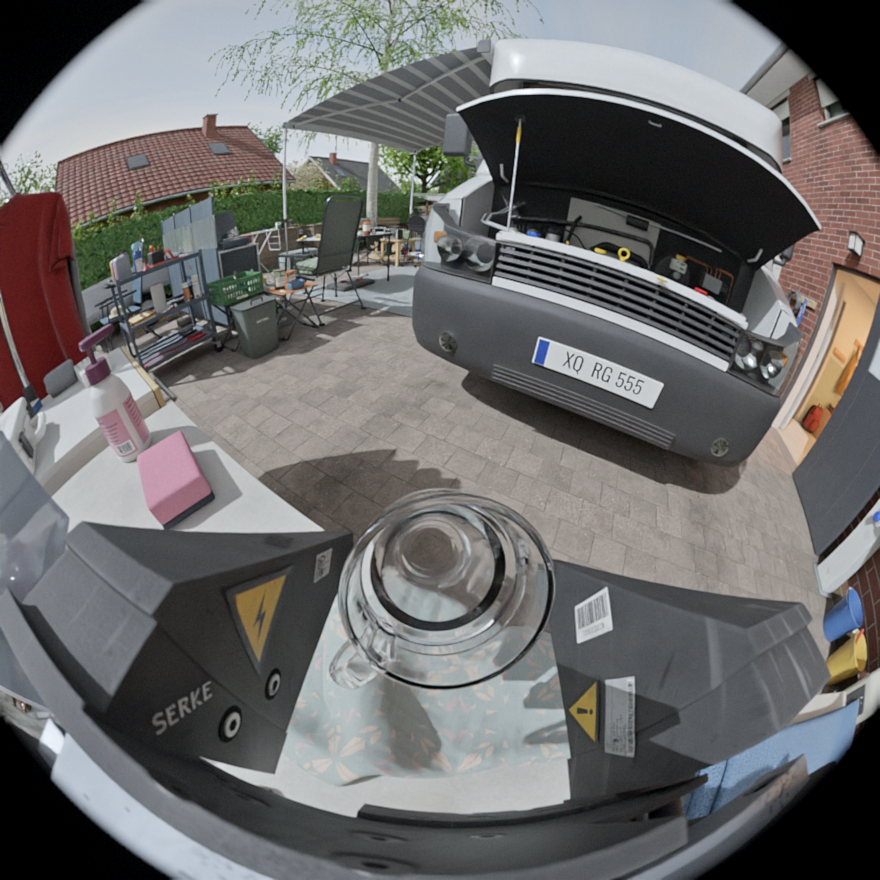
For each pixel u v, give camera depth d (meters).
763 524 1.129
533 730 0.125
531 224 1.453
